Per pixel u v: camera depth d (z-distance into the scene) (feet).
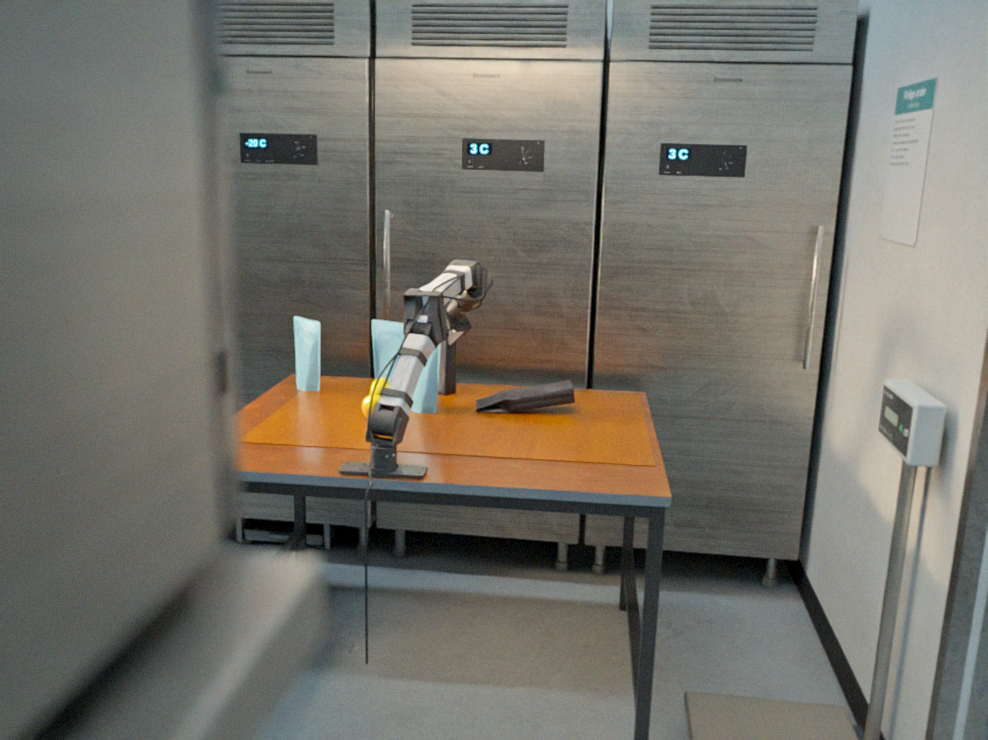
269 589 1.125
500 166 9.569
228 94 9.776
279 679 1.065
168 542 1.011
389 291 9.853
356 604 9.936
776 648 9.264
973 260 6.071
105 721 0.855
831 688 8.573
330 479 6.744
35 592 0.773
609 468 7.084
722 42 9.093
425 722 7.880
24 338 0.739
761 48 9.053
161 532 0.993
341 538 11.654
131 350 0.909
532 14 9.263
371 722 7.859
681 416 9.937
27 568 0.760
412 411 8.518
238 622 1.043
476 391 9.330
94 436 0.850
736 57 9.109
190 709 0.877
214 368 1.118
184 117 0.994
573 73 9.279
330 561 10.979
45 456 0.776
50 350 0.775
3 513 0.725
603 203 9.536
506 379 10.095
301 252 10.067
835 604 8.992
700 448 9.991
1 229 0.704
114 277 0.870
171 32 0.954
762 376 9.727
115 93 0.854
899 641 7.099
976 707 6.216
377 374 9.237
